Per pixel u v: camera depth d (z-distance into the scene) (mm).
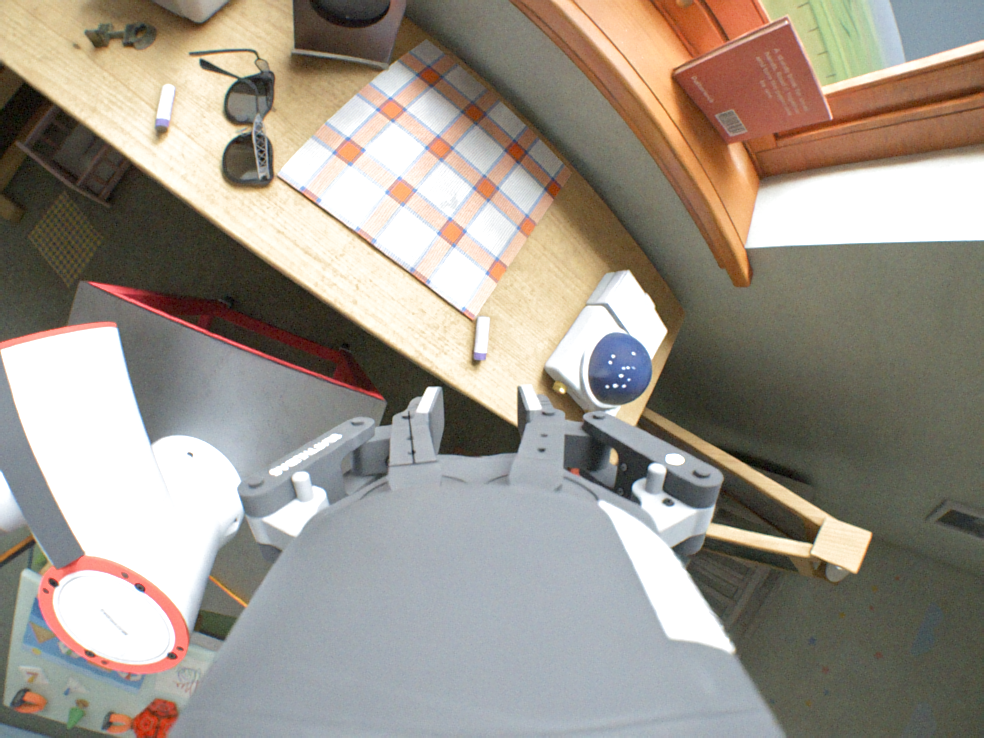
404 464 79
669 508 80
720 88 277
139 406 269
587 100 342
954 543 491
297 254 300
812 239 310
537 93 369
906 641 592
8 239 430
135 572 130
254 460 342
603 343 415
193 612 164
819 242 300
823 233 299
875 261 252
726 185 361
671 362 872
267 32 231
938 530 516
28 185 437
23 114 374
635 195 448
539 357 446
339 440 108
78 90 147
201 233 771
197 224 760
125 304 250
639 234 521
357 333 1045
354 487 114
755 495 572
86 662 308
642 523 67
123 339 253
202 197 244
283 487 81
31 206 456
